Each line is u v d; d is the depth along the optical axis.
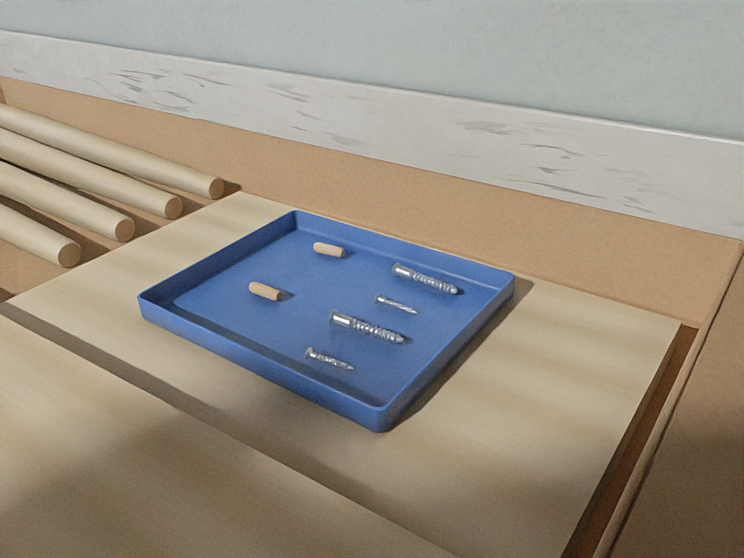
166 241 0.526
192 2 0.721
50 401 0.333
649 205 0.508
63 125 0.780
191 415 0.346
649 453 0.259
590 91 0.505
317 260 0.485
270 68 0.695
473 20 0.536
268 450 0.322
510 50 0.528
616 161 0.508
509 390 0.355
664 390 0.387
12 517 0.270
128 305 0.444
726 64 0.442
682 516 0.241
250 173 0.661
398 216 0.568
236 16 0.691
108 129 0.782
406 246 0.473
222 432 0.309
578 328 0.402
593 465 0.307
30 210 0.651
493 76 0.547
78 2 0.845
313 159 0.599
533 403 0.345
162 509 0.271
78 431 0.313
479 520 0.282
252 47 0.697
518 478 0.302
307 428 0.335
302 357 0.384
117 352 0.397
